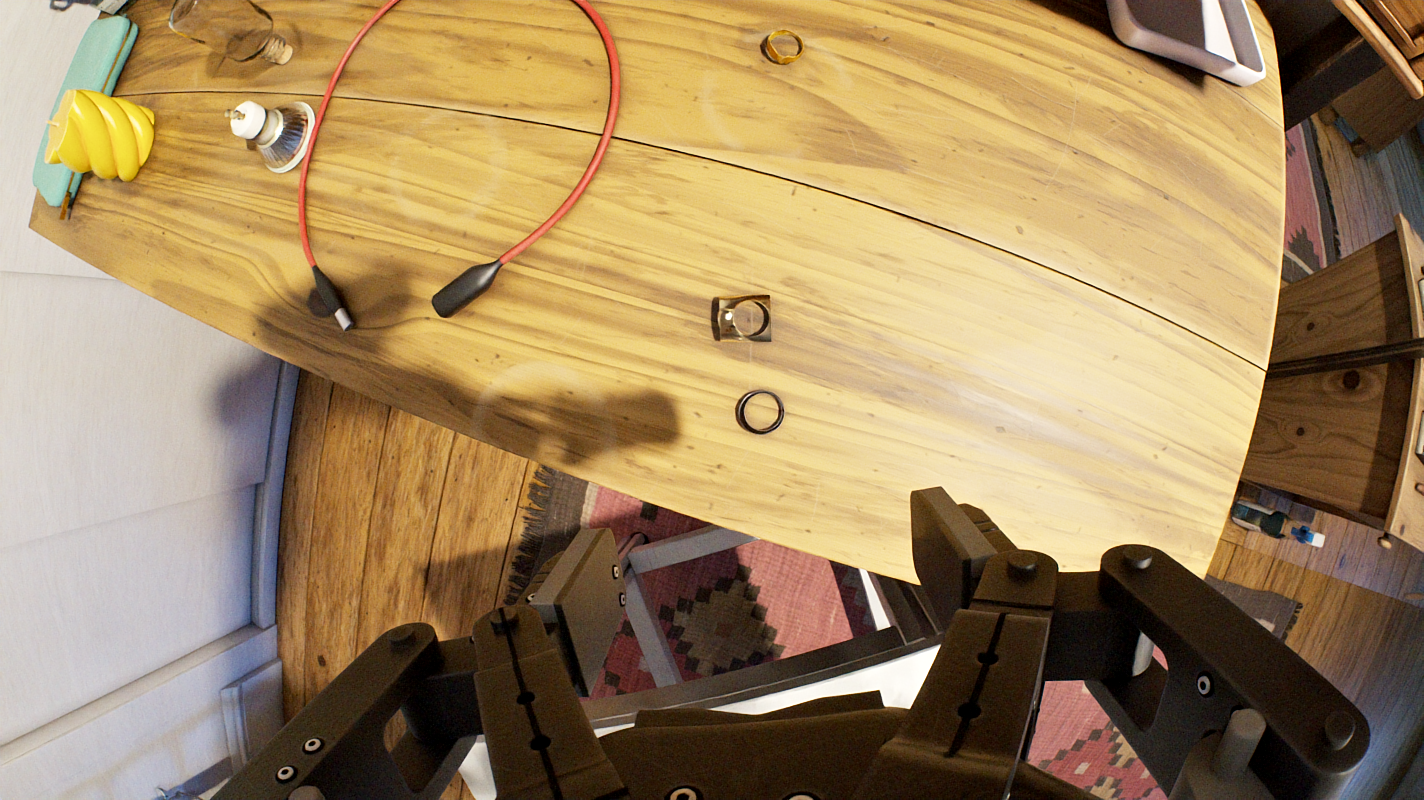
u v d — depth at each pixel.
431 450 1.084
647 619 0.890
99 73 0.301
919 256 0.256
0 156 0.295
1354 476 0.453
